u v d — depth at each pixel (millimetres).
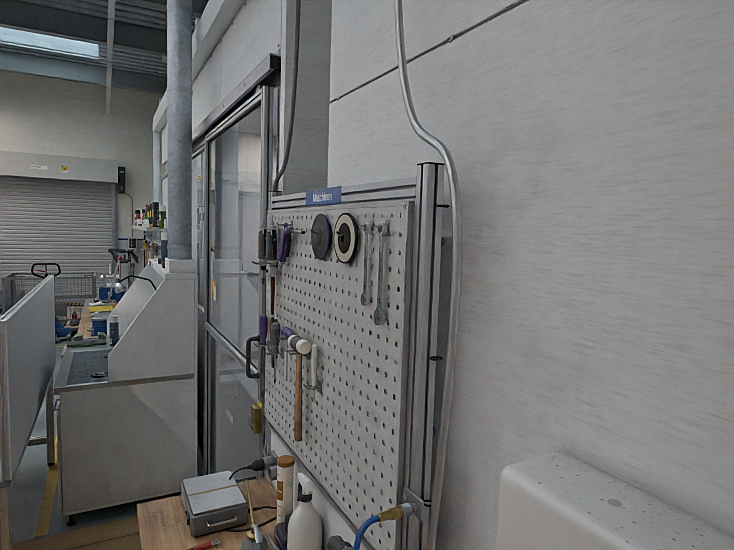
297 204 1588
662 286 642
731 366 572
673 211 629
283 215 1661
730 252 572
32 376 2623
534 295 834
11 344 2081
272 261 1687
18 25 7144
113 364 2996
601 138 718
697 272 604
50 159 10020
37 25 7248
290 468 1596
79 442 2948
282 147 1869
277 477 1608
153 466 3158
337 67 1519
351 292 1211
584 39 741
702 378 600
